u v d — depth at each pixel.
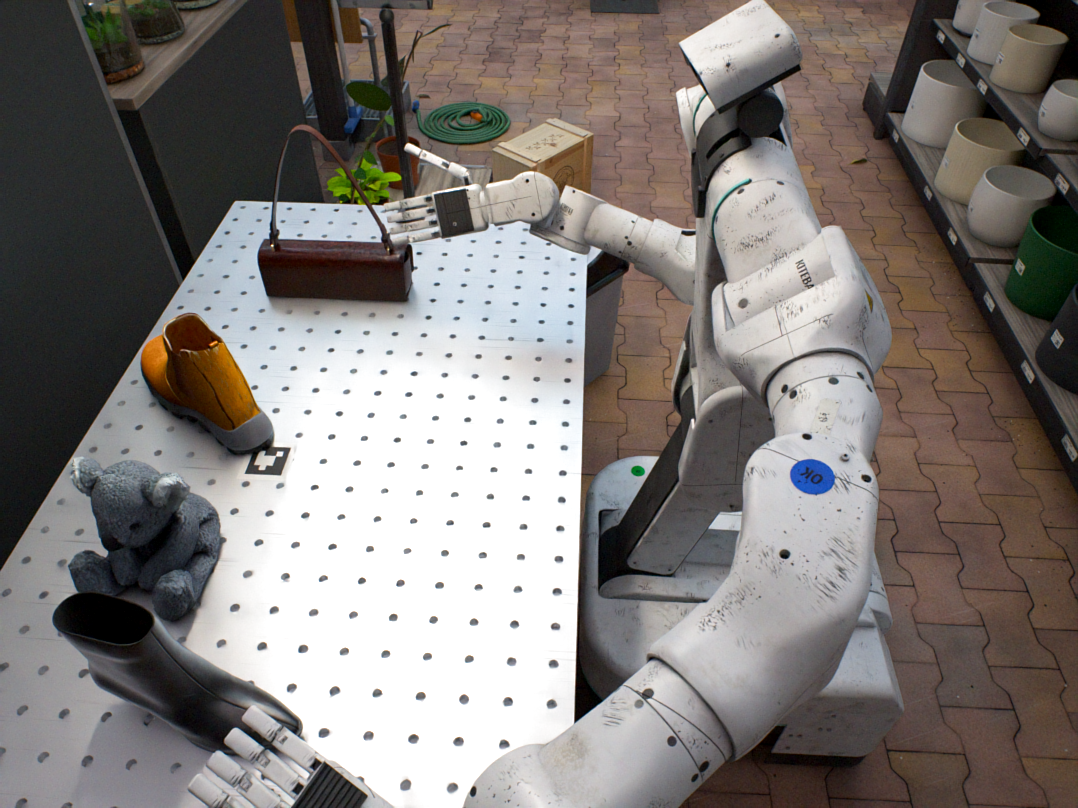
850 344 0.628
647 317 2.556
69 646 0.951
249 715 0.597
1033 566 1.882
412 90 3.805
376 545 1.062
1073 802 1.493
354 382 1.291
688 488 1.139
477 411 1.246
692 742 0.455
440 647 0.957
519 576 1.030
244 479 1.142
